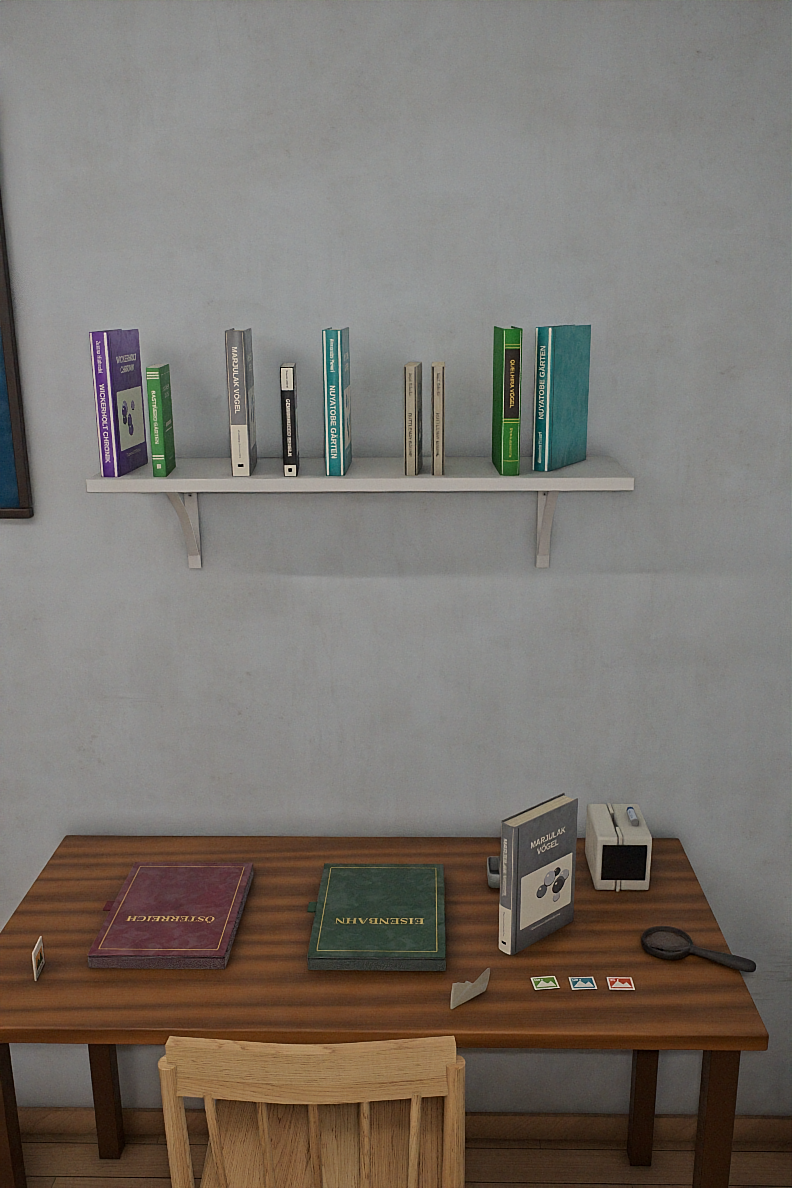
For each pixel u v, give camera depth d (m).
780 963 2.284
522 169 1.872
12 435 1.997
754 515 2.026
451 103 1.846
